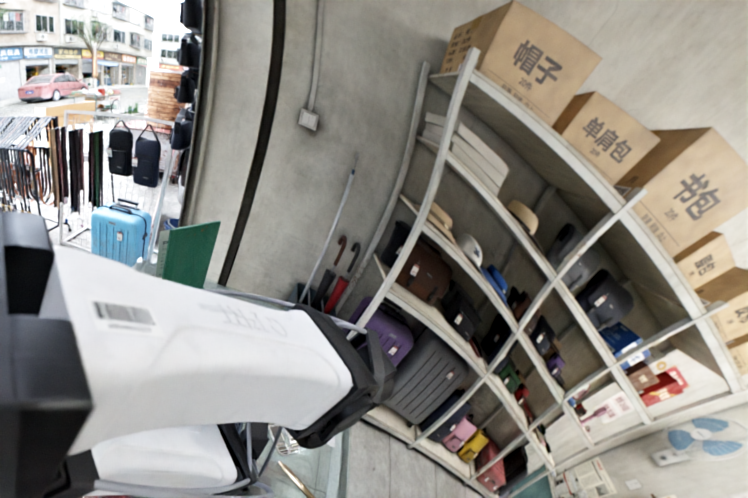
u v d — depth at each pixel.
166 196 3.159
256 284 1.698
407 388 1.204
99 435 0.108
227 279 1.942
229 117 0.961
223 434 0.290
